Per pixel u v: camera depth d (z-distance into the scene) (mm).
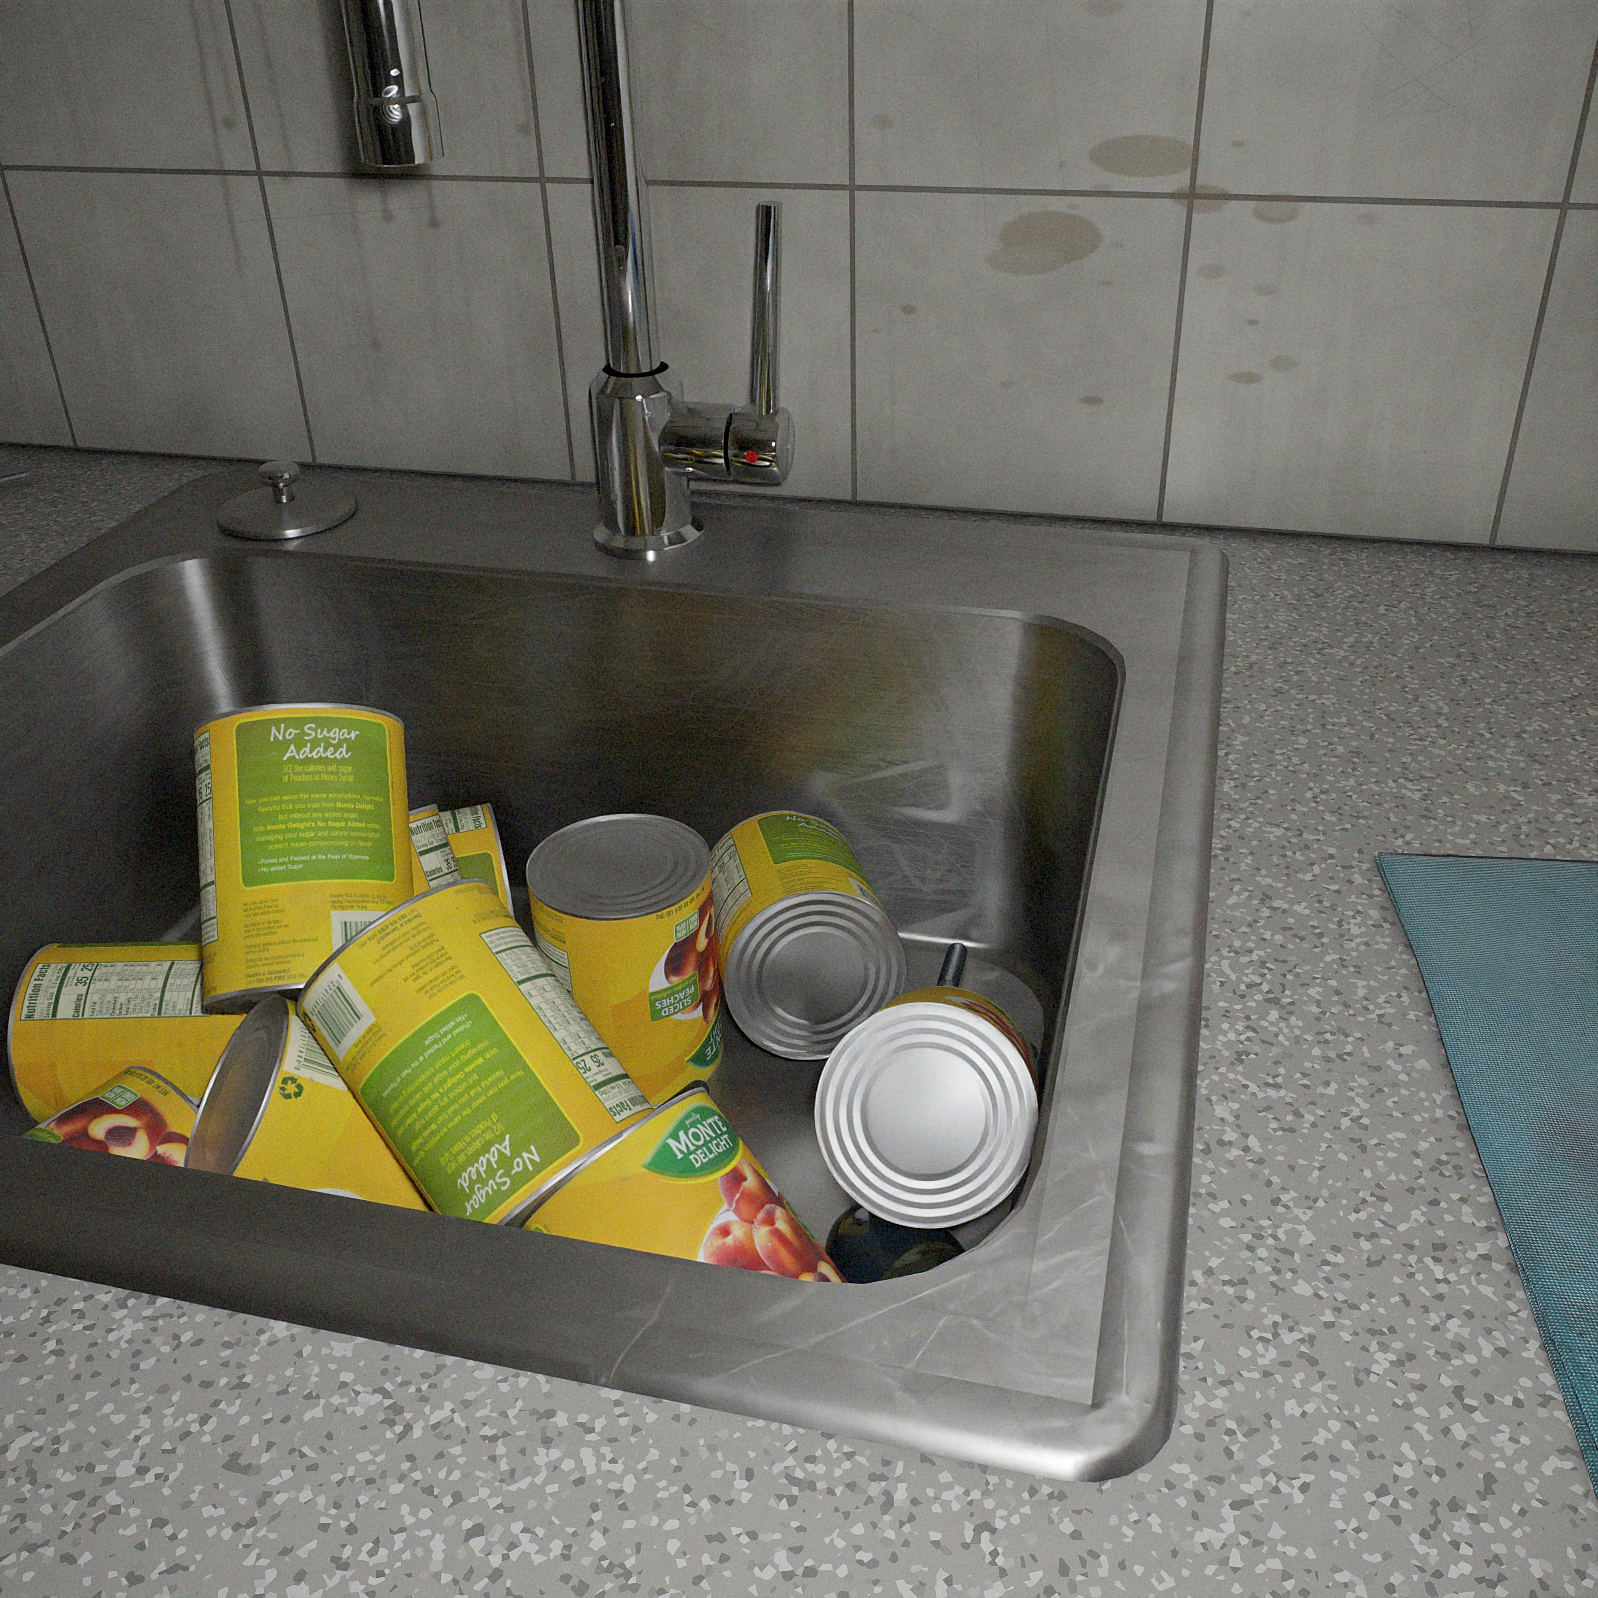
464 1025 493
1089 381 734
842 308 745
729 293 754
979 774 717
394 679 772
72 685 711
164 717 771
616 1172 488
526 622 739
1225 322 705
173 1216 392
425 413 827
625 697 744
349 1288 369
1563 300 667
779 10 684
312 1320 364
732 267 748
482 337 797
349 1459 335
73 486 846
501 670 755
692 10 693
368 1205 393
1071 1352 351
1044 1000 725
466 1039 492
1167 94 664
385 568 745
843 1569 311
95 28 764
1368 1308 362
